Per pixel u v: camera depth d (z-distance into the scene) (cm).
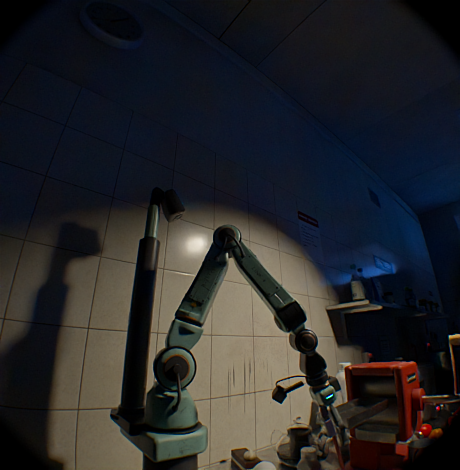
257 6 139.9
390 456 62.7
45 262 63.0
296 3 137.1
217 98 135.0
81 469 51.3
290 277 124.9
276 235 128.6
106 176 81.5
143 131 96.7
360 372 68.4
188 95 120.6
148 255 60.8
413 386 62.9
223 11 143.0
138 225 83.3
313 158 187.8
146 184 90.2
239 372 89.3
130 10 107.9
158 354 47.2
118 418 45.4
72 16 91.3
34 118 71.5
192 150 110.2
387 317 185.8
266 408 91.3
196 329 49.8
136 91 100.8
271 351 101.9
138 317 54.9
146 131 97.7
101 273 71.3
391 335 181.4
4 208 60.2
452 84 174.7
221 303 94.1
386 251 228.3
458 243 329.9
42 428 50.2
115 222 78.7
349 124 225.4
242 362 91.5
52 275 63.2
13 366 51.3
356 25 146.0
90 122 83.5
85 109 83.7
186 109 116.4
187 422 41.5
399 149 251.9
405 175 292.1
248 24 150.3
